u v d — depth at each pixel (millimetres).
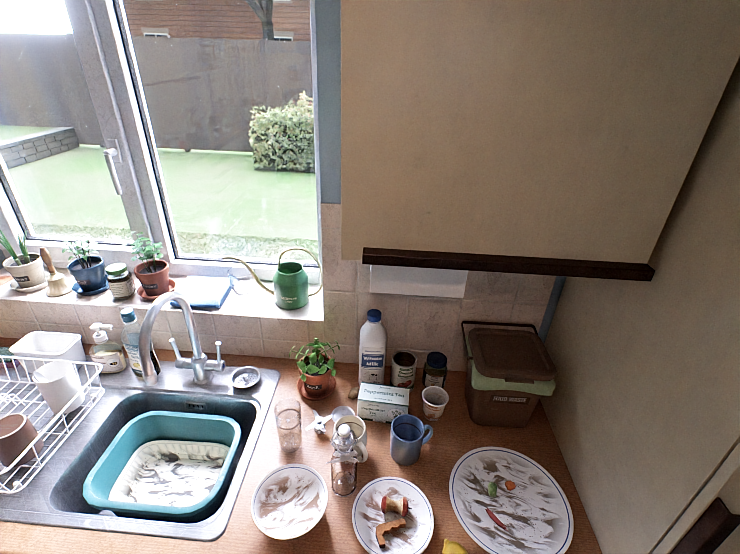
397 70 572
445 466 965
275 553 790
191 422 1123
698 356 596
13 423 906
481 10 528
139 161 1200
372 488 892
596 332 881
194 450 1135
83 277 1242
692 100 562
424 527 823
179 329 1252
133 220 1279
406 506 836
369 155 636
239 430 1084
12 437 882
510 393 992
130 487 1049
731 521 540
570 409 977
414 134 614
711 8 508
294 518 843
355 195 671
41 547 788
